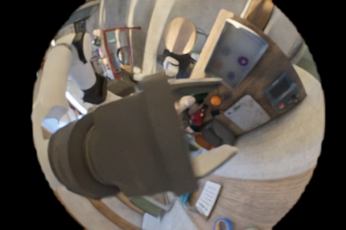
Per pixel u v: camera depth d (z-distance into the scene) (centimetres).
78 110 181.4
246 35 14.9
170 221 35.6
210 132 64.1
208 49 27.4
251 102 30.1
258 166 23.9
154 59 135.0
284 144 16.2
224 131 50.2
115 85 43.3
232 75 27.5
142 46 122.4
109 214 31.5
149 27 86.5
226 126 53.1
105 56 83.3
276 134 22.9
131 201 50.4
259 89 25.4
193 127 71.2
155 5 52.1
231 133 51.4
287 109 18.9
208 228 14.9
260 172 20.9
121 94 42.9
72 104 147.2
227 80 32.4
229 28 16.5
